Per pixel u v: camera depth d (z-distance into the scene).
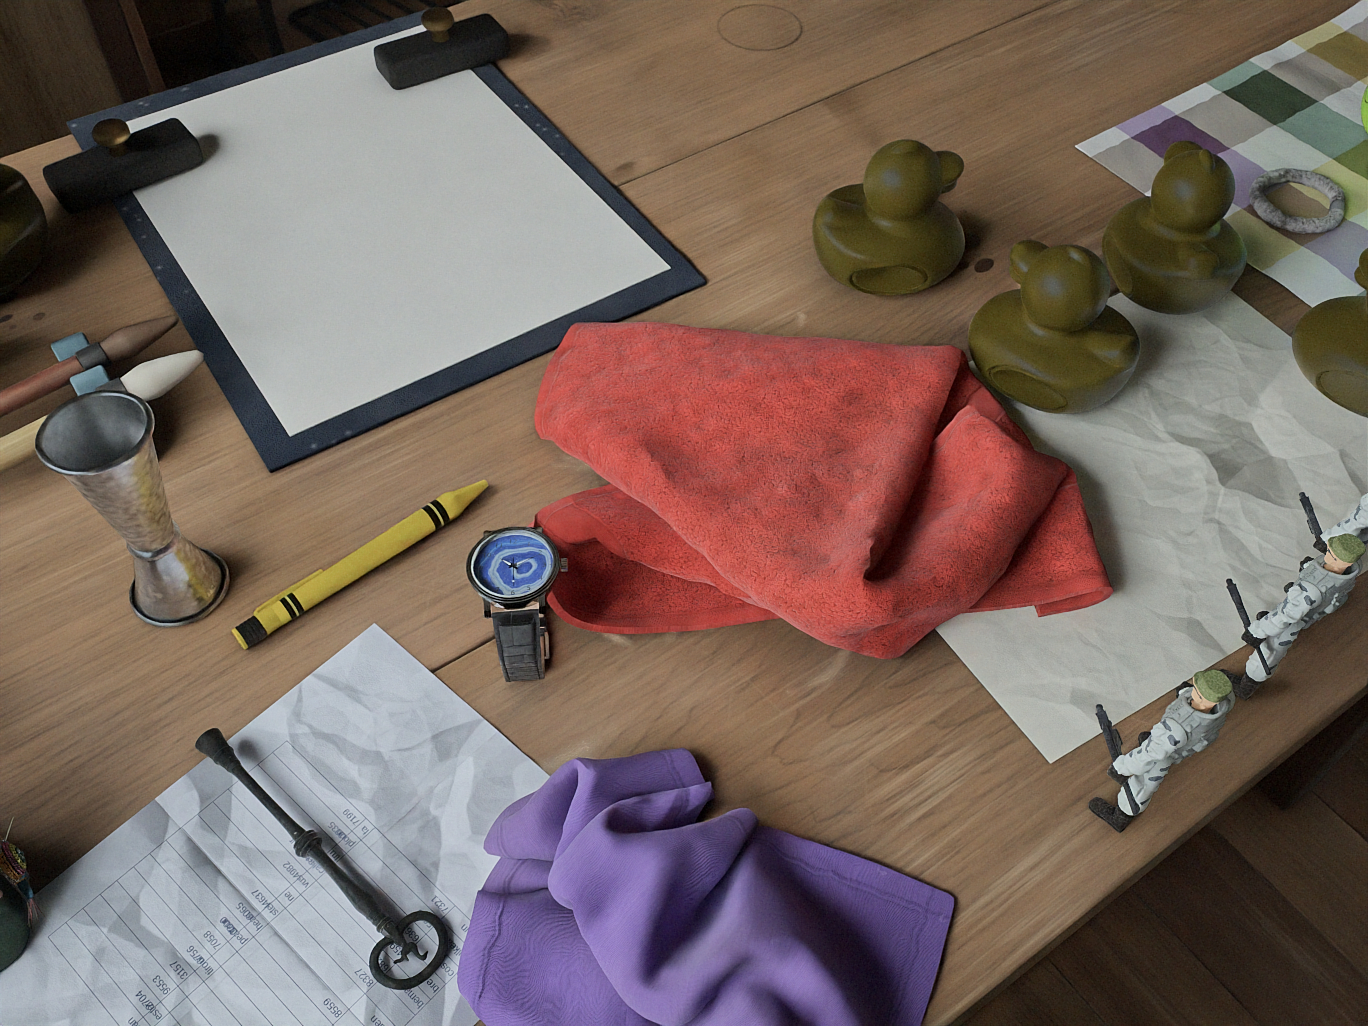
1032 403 0.651
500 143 0.798
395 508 0.615
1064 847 0.507
